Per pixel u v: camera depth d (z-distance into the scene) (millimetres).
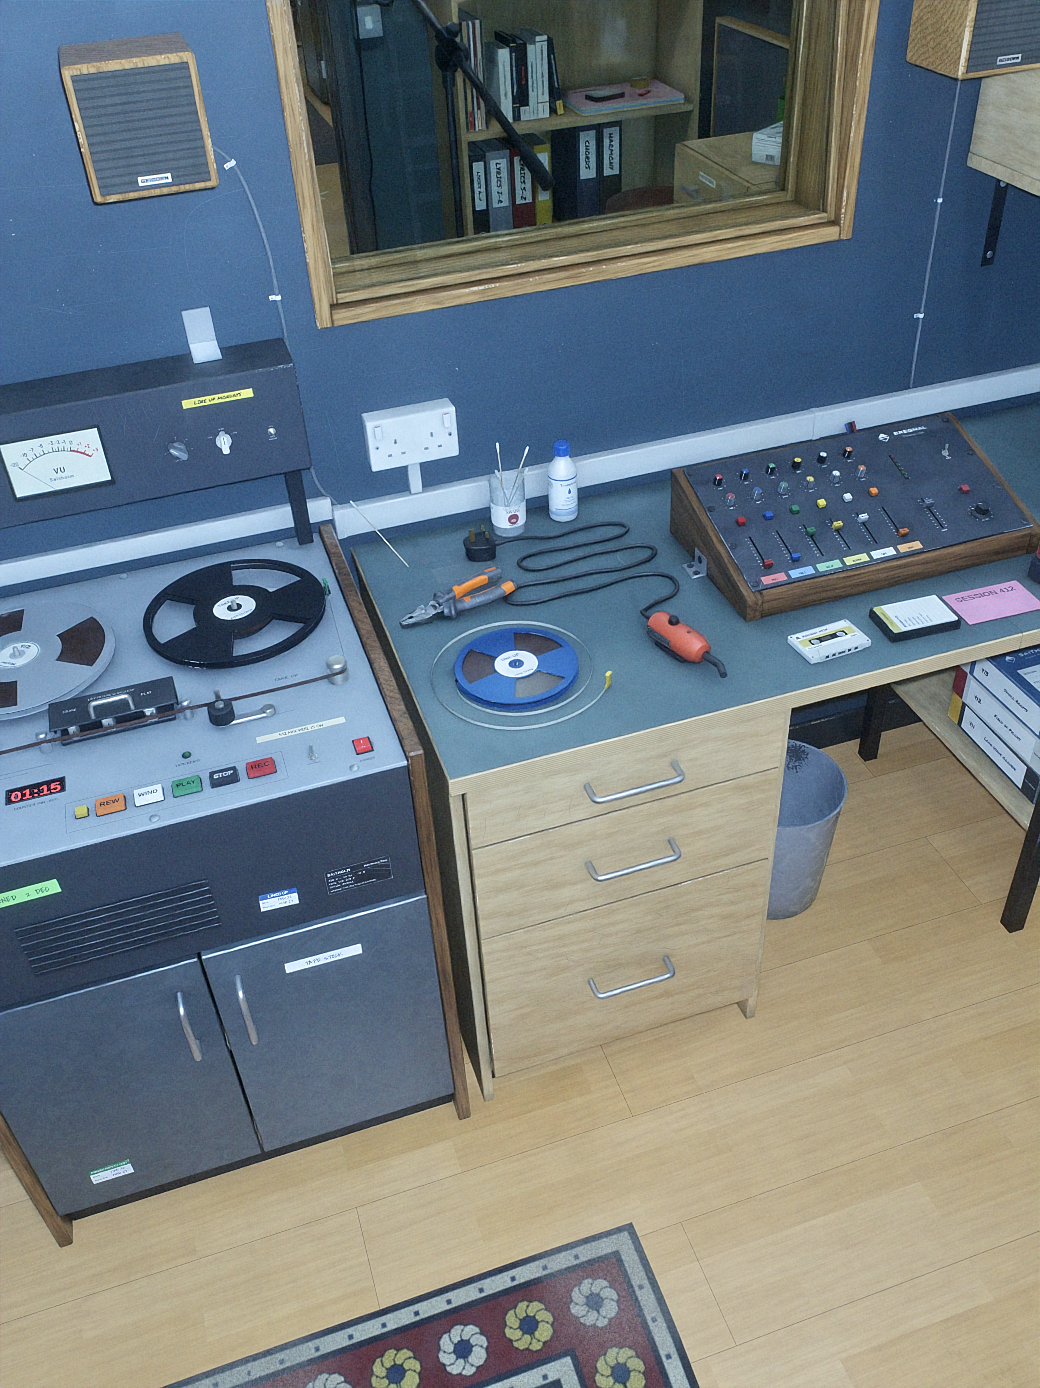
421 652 1787
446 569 1960
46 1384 1752
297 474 1867
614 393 2044
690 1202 1915
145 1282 1861
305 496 1895
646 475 2162
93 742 1602
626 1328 1765
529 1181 1957
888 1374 1703
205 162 1461
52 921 1511
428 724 1657
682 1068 2105
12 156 1564
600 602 1864
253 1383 1733
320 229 1758
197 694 1671
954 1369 1704
